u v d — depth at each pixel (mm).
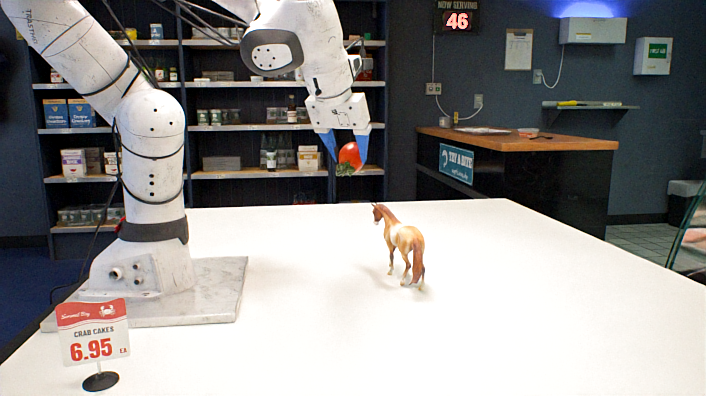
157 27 3205
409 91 3809
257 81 3331
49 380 659
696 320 824
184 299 892
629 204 4228
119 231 927
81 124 3252
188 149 3334
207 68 3588
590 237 1341
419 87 3812
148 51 3517
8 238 3667
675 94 4078
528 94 3926
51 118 3230
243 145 3729
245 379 664
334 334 793
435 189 3441
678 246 1263
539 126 3990
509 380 655
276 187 3822
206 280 988
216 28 3274
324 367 693
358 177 3883
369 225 1493
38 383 651
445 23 3682
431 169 3525
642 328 799
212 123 3373
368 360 711
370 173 3518
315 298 940
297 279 1041
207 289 940
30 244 3695
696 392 618
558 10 3821
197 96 3619
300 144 3778
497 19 3779
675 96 4081
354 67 900
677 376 656
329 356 724
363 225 1493
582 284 997
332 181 3501
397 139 3873
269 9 858
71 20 774
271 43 789
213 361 710
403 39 3726
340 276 1058
